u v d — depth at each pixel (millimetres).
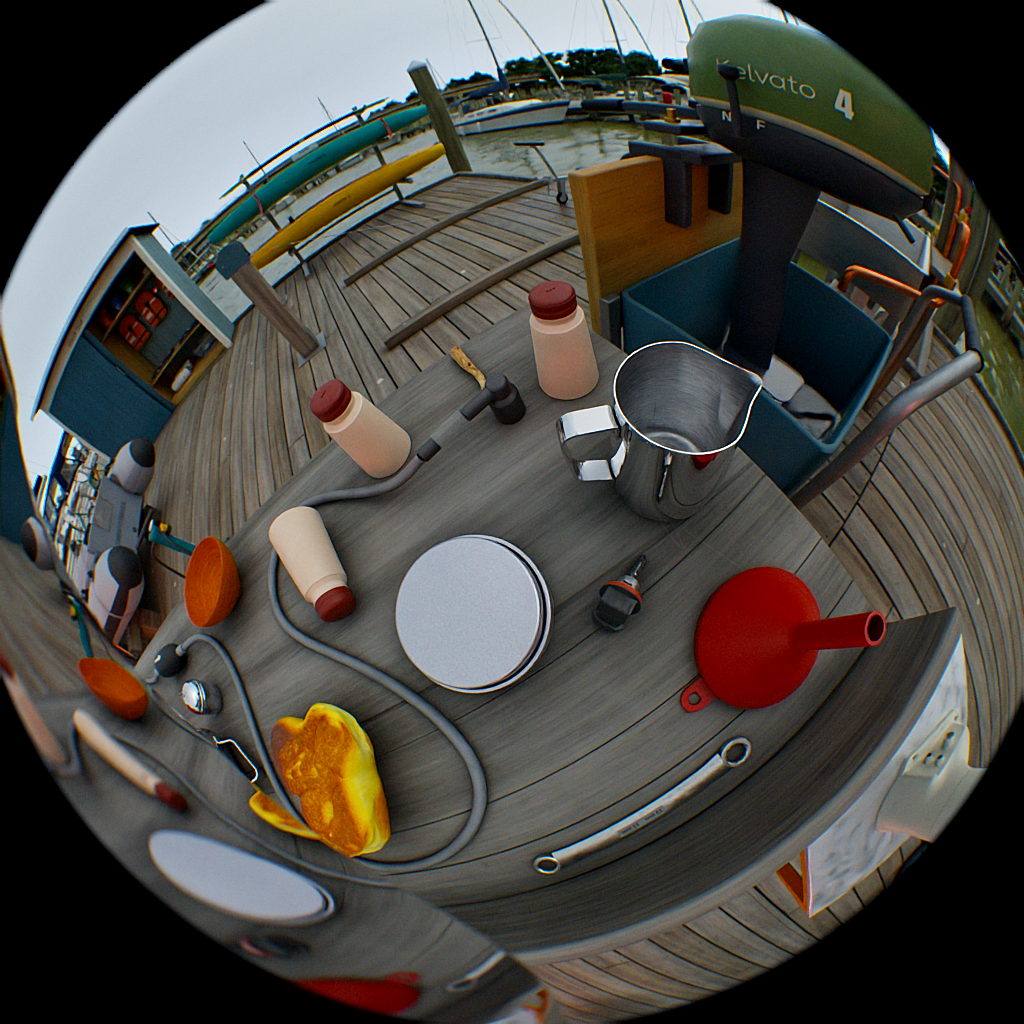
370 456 313
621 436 196
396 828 189
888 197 91
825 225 460
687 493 200
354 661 259
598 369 336
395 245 2396
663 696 204
